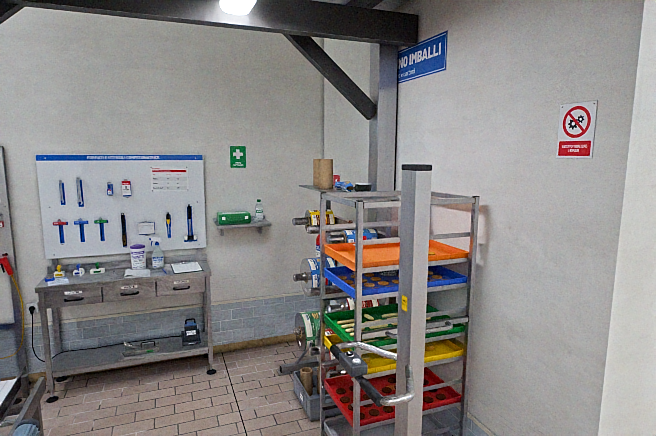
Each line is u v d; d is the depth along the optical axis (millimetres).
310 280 3244
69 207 3311
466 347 2106
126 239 3489
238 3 1947
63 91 3219
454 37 2182
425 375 2458
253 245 3912
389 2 2569
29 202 3241
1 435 2776
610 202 1464
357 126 3308
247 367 3665
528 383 1843
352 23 2316
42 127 3204
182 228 3634
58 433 2797
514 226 1872
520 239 1844
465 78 2120
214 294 3847
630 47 1376
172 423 2904
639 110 1390
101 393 3263
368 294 1898
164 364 3712
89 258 3443
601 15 1460
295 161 3942
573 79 1570
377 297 1905
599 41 1471
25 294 3318
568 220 1620
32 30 3099
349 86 2625
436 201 1915
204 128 3617
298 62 3823
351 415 2082
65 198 3293
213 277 3822
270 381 3441
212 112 3622
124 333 3613
